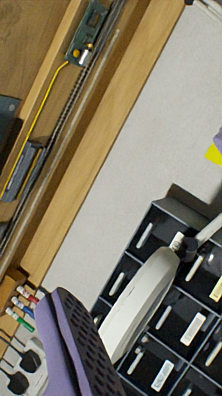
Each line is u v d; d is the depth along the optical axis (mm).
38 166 820
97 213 983
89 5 663
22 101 699
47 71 684
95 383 96
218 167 874
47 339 116
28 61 657
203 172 886
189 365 772
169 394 790
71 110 816
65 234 1003
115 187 962
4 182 753
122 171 953
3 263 929
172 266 511
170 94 900
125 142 945
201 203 892
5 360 1112
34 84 695
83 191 972
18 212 859
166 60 898
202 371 766
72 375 99
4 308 1005
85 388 95
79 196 977
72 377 99
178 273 782
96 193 980
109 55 825
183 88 889
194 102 883
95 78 826
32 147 728
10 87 654
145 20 890
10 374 1061
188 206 895
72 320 117
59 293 129
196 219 821
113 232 972
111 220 971
